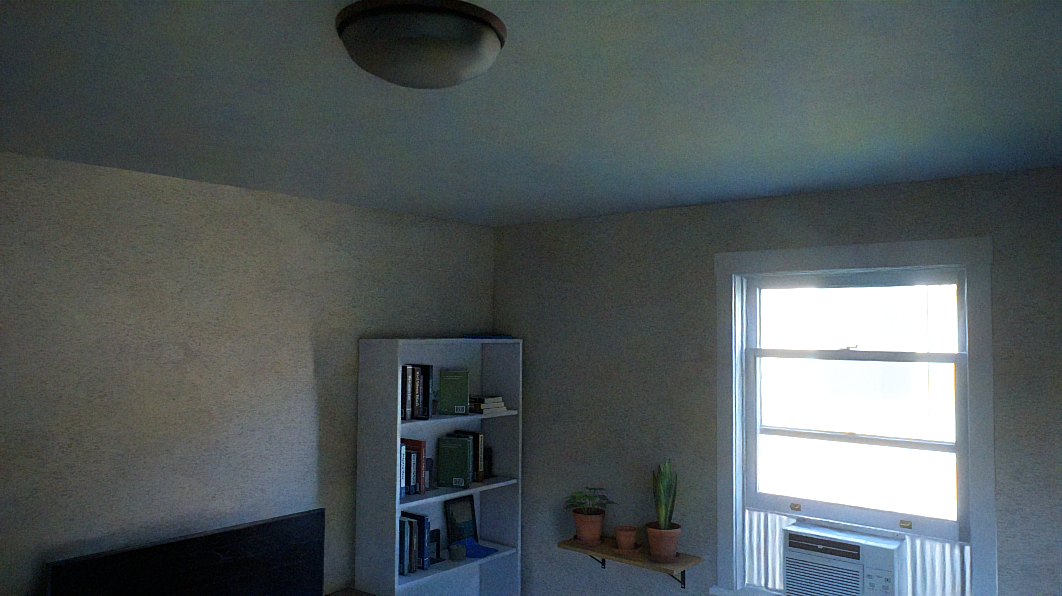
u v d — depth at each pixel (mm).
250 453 3052
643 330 3534
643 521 3492
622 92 1785
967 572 2731
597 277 3713
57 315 2540
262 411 3096
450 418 3496
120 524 2673
